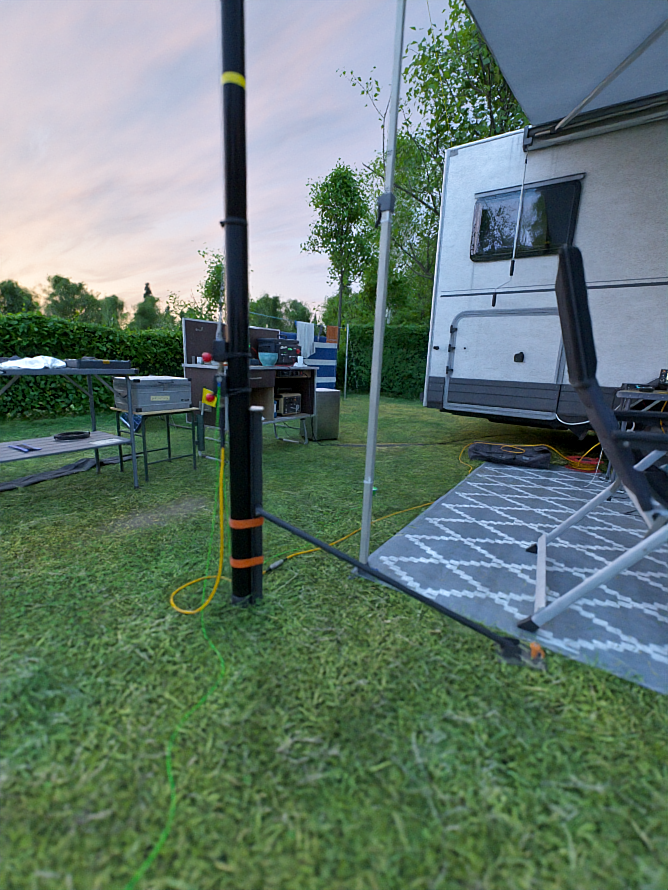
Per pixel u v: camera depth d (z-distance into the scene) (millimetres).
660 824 715
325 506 2189
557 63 2054
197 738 840
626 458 1050
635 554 1047
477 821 706
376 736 850
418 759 809
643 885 626
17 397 3978
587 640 1184
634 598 1414
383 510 2148
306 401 3671
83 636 1126
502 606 1335
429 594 1390
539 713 931
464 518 2081
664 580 1544
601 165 2797
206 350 3074
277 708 907
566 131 2866
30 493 2163
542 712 934
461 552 1708
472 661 1077
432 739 855
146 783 749
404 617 1238
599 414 1061
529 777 787
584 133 2770
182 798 727
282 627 1196
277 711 901
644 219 2715
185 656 1064
